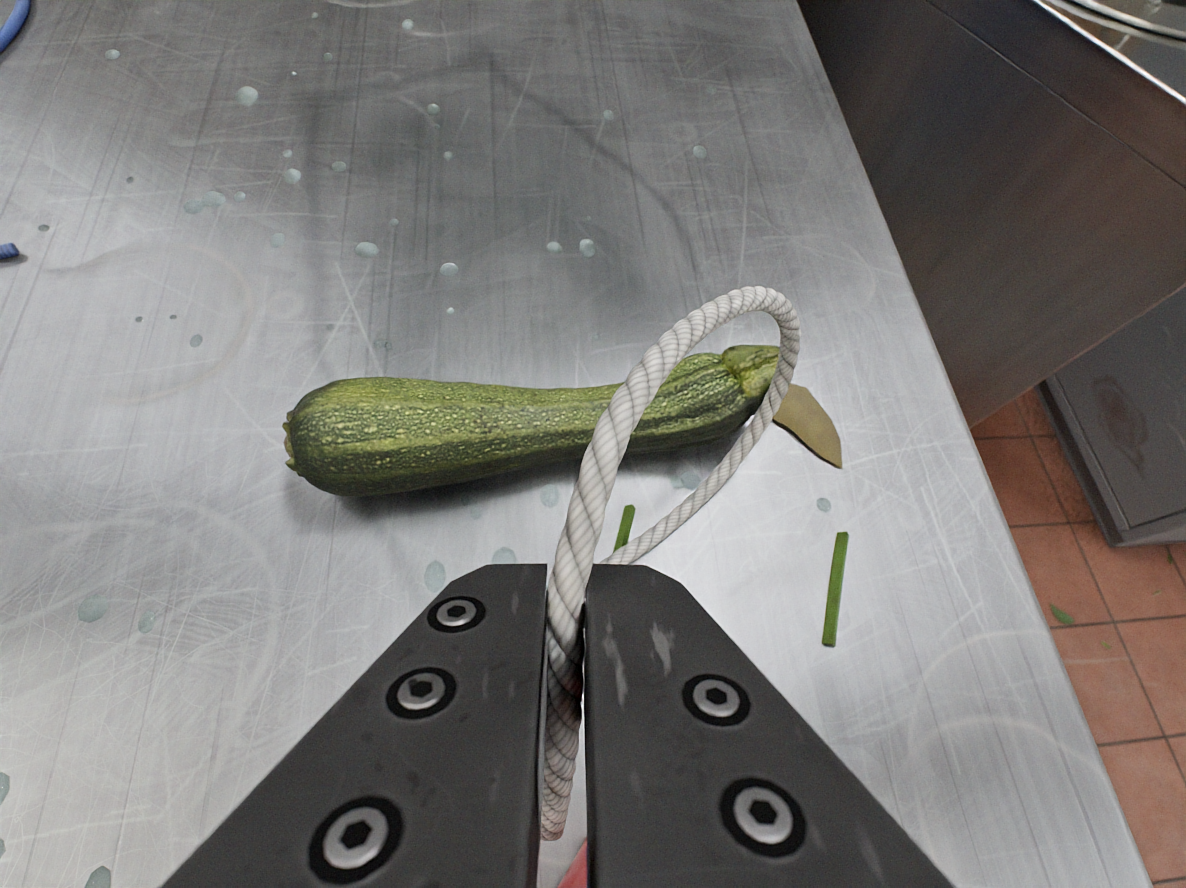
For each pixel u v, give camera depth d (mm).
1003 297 637
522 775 62
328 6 326
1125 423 1174
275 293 242
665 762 64
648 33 350
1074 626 1139
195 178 263
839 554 219
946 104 589
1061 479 1282
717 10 369
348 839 55
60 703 173
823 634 207
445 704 70
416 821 57
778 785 62
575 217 280
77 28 296
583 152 299
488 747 65
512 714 69
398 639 81
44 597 185
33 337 222
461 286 255
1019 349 651
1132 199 509
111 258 240
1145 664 1123
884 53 612
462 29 331
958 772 194
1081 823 191
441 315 247
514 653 79
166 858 161
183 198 258
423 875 52
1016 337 647
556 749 100
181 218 253
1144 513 1144
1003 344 663
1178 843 994
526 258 265
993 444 1301
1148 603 1179
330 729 67
